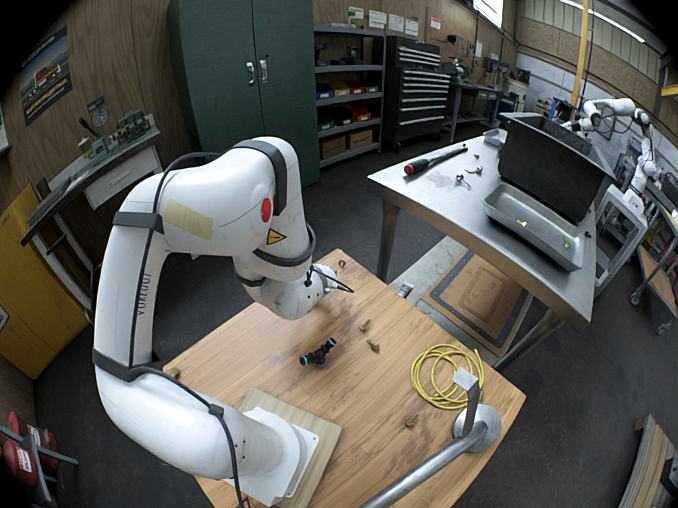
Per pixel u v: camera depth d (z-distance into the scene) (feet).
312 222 5.770
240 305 4.264
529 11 8.501
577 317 1.104
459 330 2.973
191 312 4.124
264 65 3.730
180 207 0.516
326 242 5.317
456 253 3.871
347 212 6.023
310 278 1.308
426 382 1.468
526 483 2.131
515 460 2.429
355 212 6.024
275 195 0.776
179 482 2.155
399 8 5.469
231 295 4.403
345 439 1.246
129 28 1.626
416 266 3.676
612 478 1.495
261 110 4.478
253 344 1.634
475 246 1.536
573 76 10.154
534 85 13.942
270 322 1.753
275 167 0.679
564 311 1.176
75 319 3.256
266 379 1.475
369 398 1.413
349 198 6.440
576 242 1.432
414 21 6.264
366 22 5.417
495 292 3.339
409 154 8.613
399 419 1.321
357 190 6.715
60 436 1.712
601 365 3.142
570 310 1.135
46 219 1.765
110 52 1.725
